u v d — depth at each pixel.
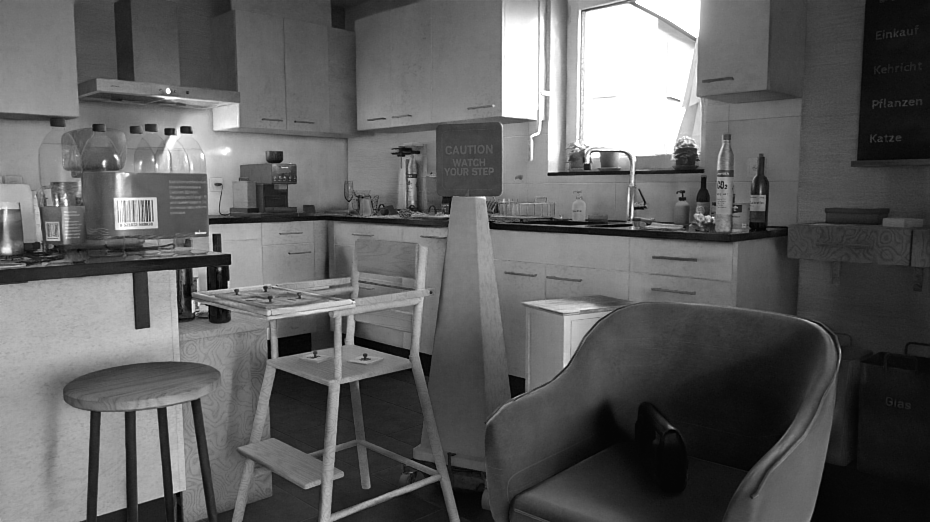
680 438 1.377
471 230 2.460
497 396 2.533
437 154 2.545
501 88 3.749
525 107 3.883
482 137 2.469
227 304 1.858
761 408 1.529
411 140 4.833
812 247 2.670
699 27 2.943
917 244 2.424
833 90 2.927
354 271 2.333
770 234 2.889
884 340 2.862
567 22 4.028
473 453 2.457
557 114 4.032
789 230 2.726
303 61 4.661
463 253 2.473
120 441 2.041
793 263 3.034
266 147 4.907
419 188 4.620
